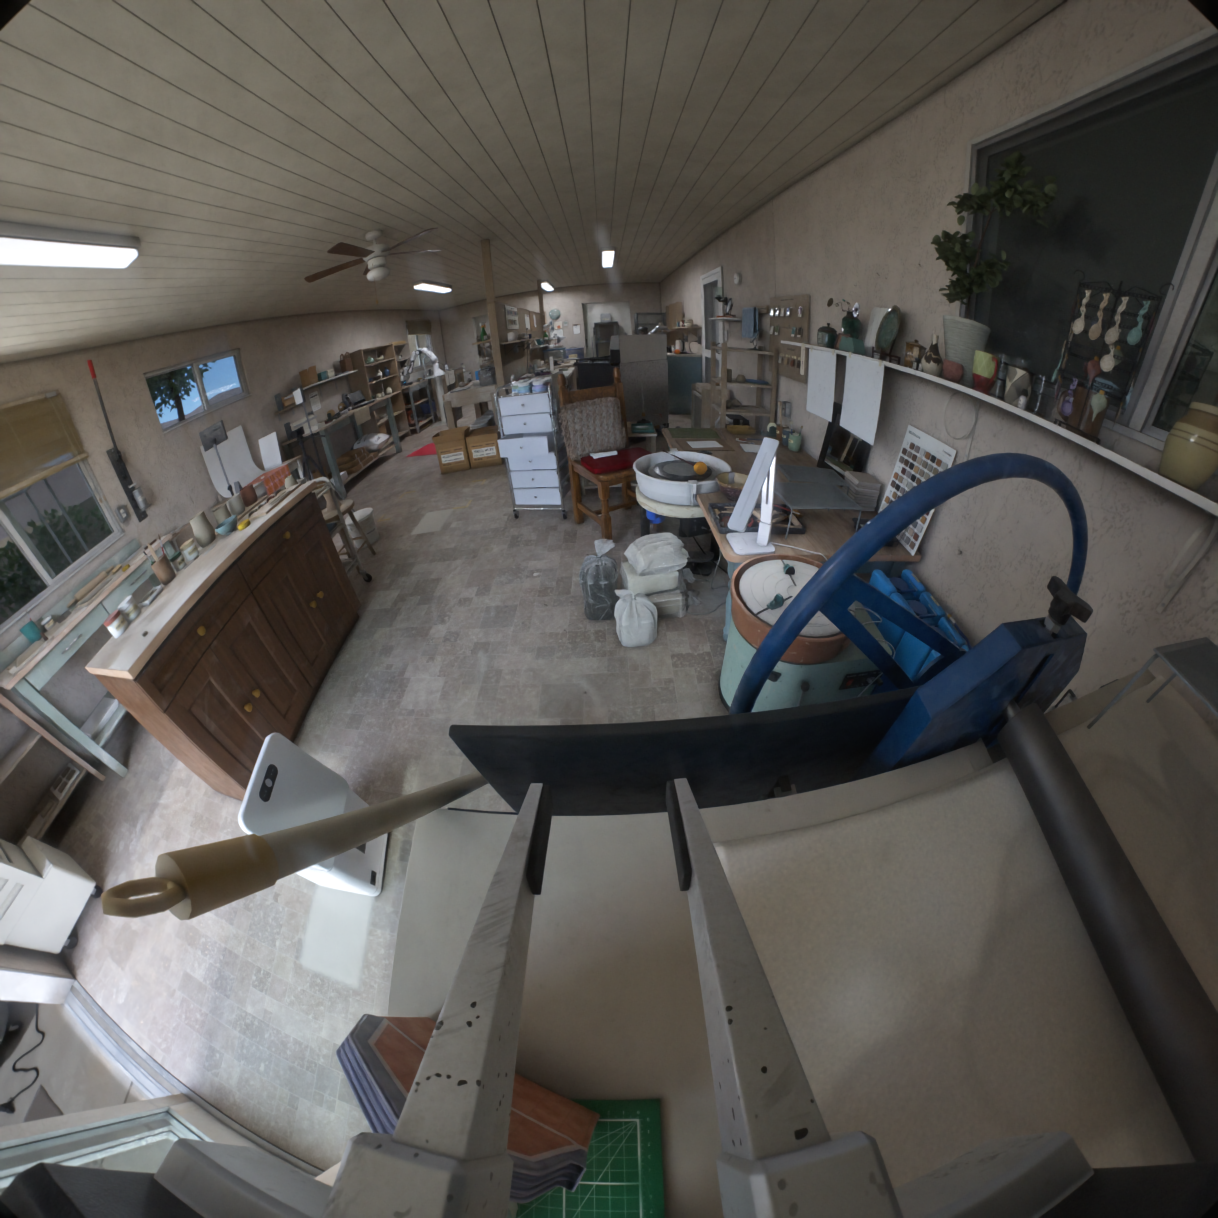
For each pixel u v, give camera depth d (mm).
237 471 2556
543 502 2650
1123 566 405
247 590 1106
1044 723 224
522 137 910
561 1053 156
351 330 4025
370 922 829
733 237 2495
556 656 1722
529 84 542
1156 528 301
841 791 306
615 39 358
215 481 2282
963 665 262
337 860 771
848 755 387
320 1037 479
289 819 686
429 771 1296
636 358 3453
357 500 3615
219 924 650
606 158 1215
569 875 276
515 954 55
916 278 871
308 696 1456
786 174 1191
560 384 2074
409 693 1587
